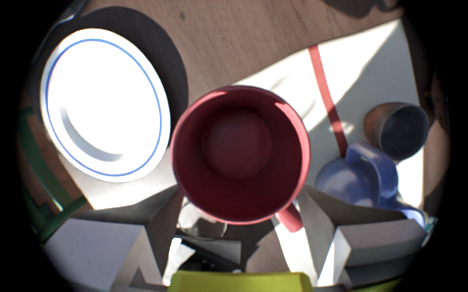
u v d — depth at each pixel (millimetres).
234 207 127
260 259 396
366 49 244
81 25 264
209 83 281
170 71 280
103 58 267
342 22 237
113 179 335
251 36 255
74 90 297
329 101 274
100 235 67
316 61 257
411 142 231
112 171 331
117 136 319
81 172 361
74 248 60
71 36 253
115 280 52
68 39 255
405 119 242
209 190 142
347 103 273
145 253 73
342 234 67
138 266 67
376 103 268
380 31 233
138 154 316
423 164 292
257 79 273
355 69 255
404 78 250
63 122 312
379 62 248
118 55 262
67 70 277
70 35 270
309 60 258
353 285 57
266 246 381
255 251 388
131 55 259
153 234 81
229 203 133
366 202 201
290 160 135
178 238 380
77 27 265
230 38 258
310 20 241
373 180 219
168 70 280
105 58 266
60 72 278
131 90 289
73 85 294
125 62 265
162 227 91
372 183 216
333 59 254
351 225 70
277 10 240
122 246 63
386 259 63
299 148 119
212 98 112
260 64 266
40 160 542
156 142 302
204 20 252
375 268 61
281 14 242
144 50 272
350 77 260
